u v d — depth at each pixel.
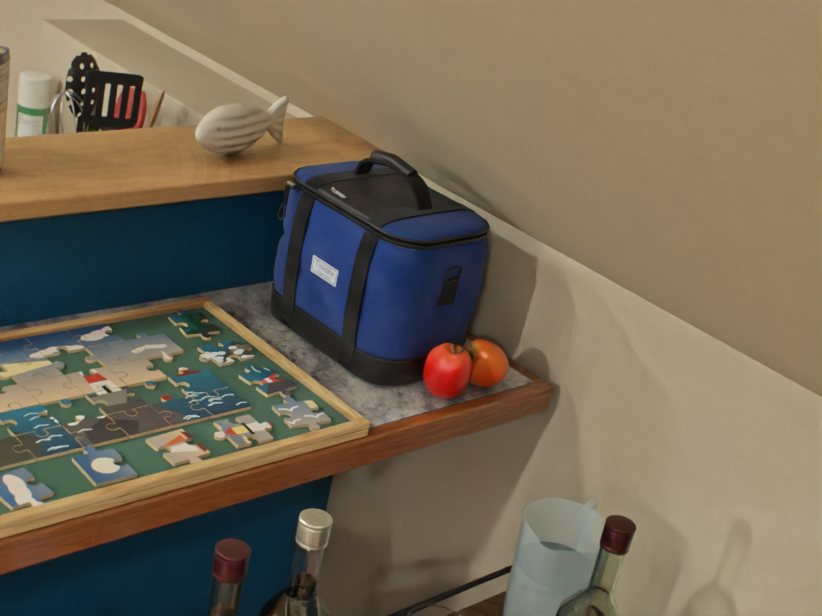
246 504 2.049
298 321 1.711
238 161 1.755
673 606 1.670
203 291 1.791
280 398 1.542
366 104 1.740
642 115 1.094
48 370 1.491
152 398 1.487
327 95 1.855
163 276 1.732
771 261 1.189
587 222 1.499
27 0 2.684
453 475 1.943
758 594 1.570
